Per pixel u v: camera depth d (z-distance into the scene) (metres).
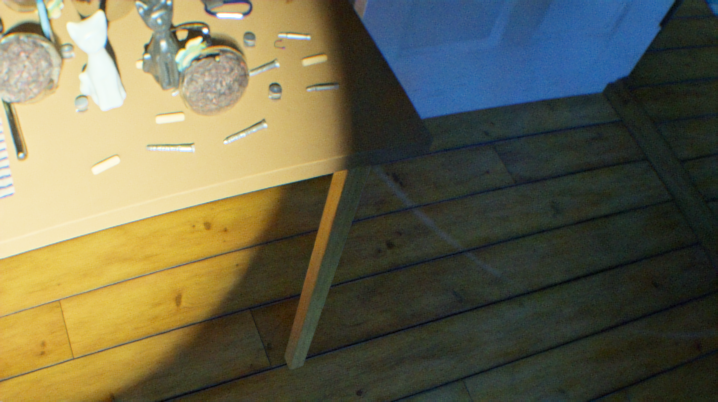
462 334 1.465
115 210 0.648
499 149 1.669
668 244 1.615
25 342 1.380
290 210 1.542
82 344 1.388
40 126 0.679
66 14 0.744
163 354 1.394
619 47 1.601
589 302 1.525
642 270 1.575
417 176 1.610
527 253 1.558
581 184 1.655
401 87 0.736
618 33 1.542
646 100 1.809
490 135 1.684
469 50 1.465
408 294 1.489
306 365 1.410
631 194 1.663
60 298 1.422
